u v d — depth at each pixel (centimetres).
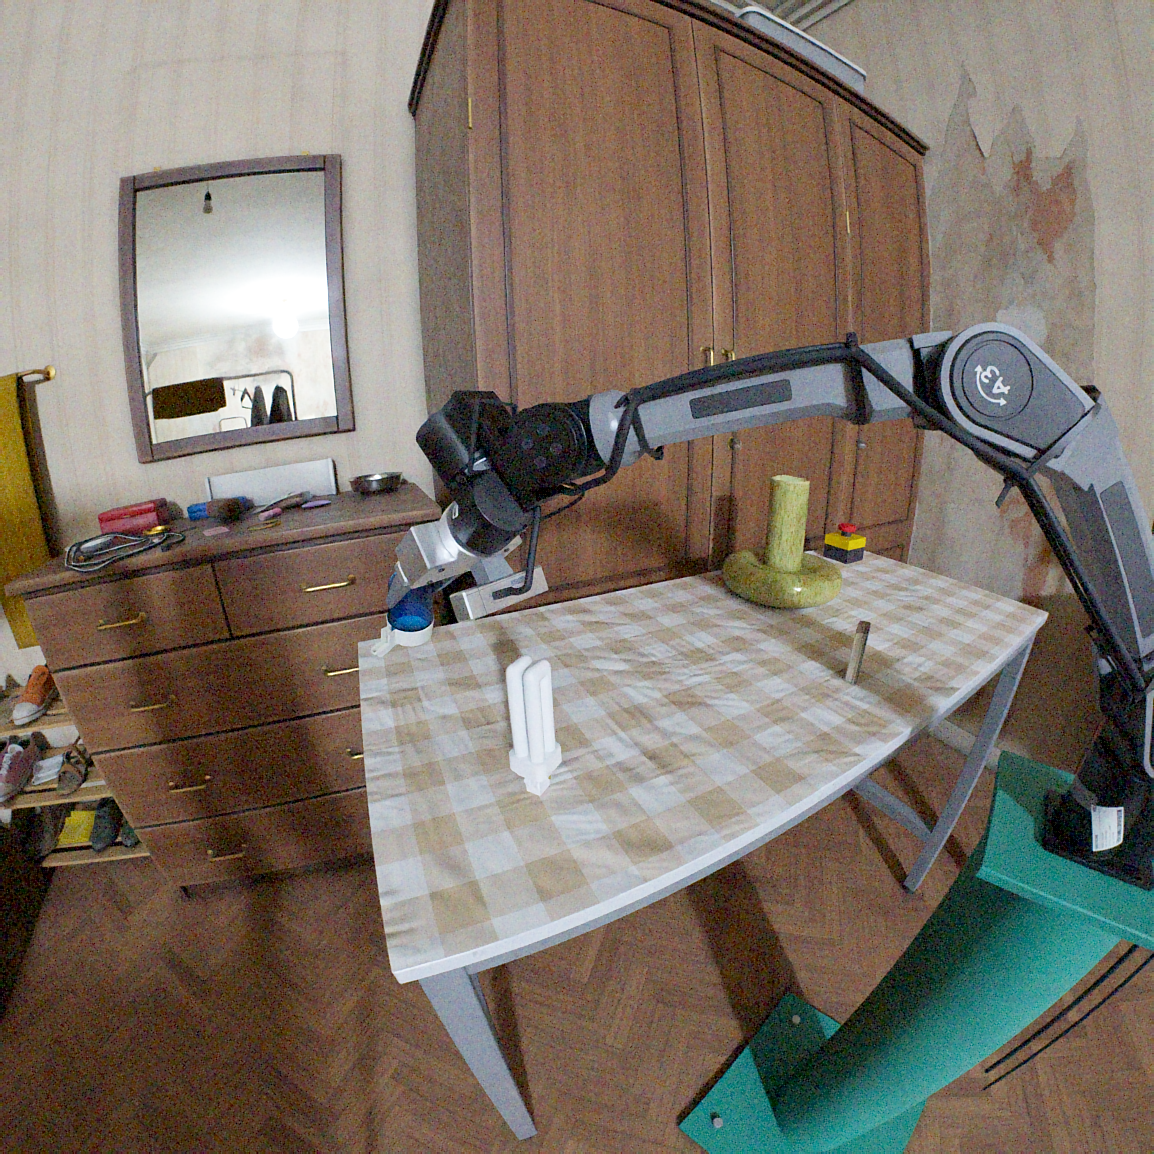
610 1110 56.9
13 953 58.6
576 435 30.4
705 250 81.9
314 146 92.7
